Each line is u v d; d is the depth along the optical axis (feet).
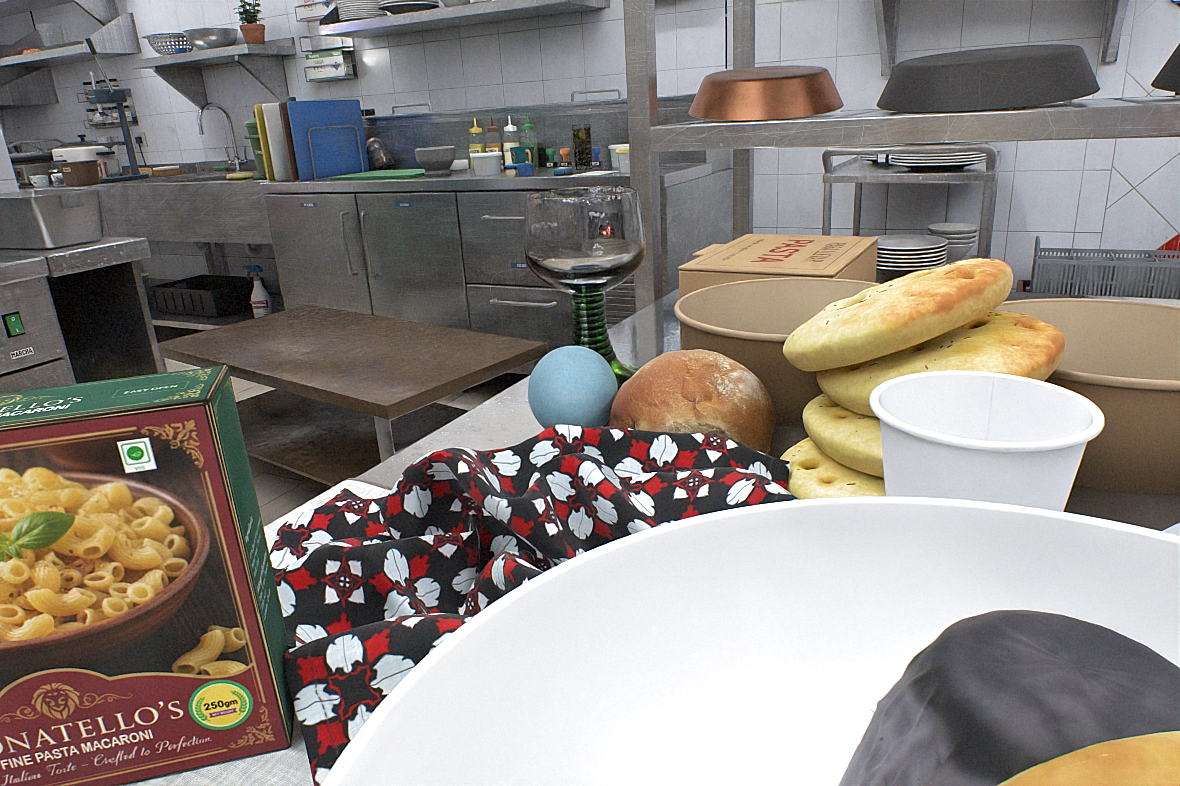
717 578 0.778
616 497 1.155
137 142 15.215
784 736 0.753
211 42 12.674
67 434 0.740
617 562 0.729
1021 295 2.677
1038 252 8.107
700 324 1.743
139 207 12.631
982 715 0.456
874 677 0.774
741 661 0.774
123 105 13.874
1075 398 0.973
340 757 0.499
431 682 0.584
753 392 1.513
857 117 2.874
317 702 0.916
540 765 0.659
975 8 8.485
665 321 2.625
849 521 0.783
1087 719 0.436
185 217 12.197
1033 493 0.890
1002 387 1.060
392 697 0.549
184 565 0.809
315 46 12.644
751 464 1.357
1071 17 8.126
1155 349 1.690
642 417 1.498
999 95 2.759
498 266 9.454
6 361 4.571
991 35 8.497
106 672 0.822
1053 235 8.835
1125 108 2.499
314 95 12.996
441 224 9.639
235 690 0.867
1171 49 7.837
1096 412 0.921
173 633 0.828
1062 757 0.386
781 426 1.729
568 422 1.600
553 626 0.693
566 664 0.701
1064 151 8.532
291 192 10.591
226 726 0.877
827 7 9.139
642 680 0.738
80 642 0.805
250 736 0.889
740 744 0.744
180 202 12.140
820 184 9.811
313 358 7.691
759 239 2.853
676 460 1.341
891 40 8.817
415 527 1.204
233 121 14.018
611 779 0.690
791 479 1.364
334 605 1.087
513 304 9.362
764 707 0.763
